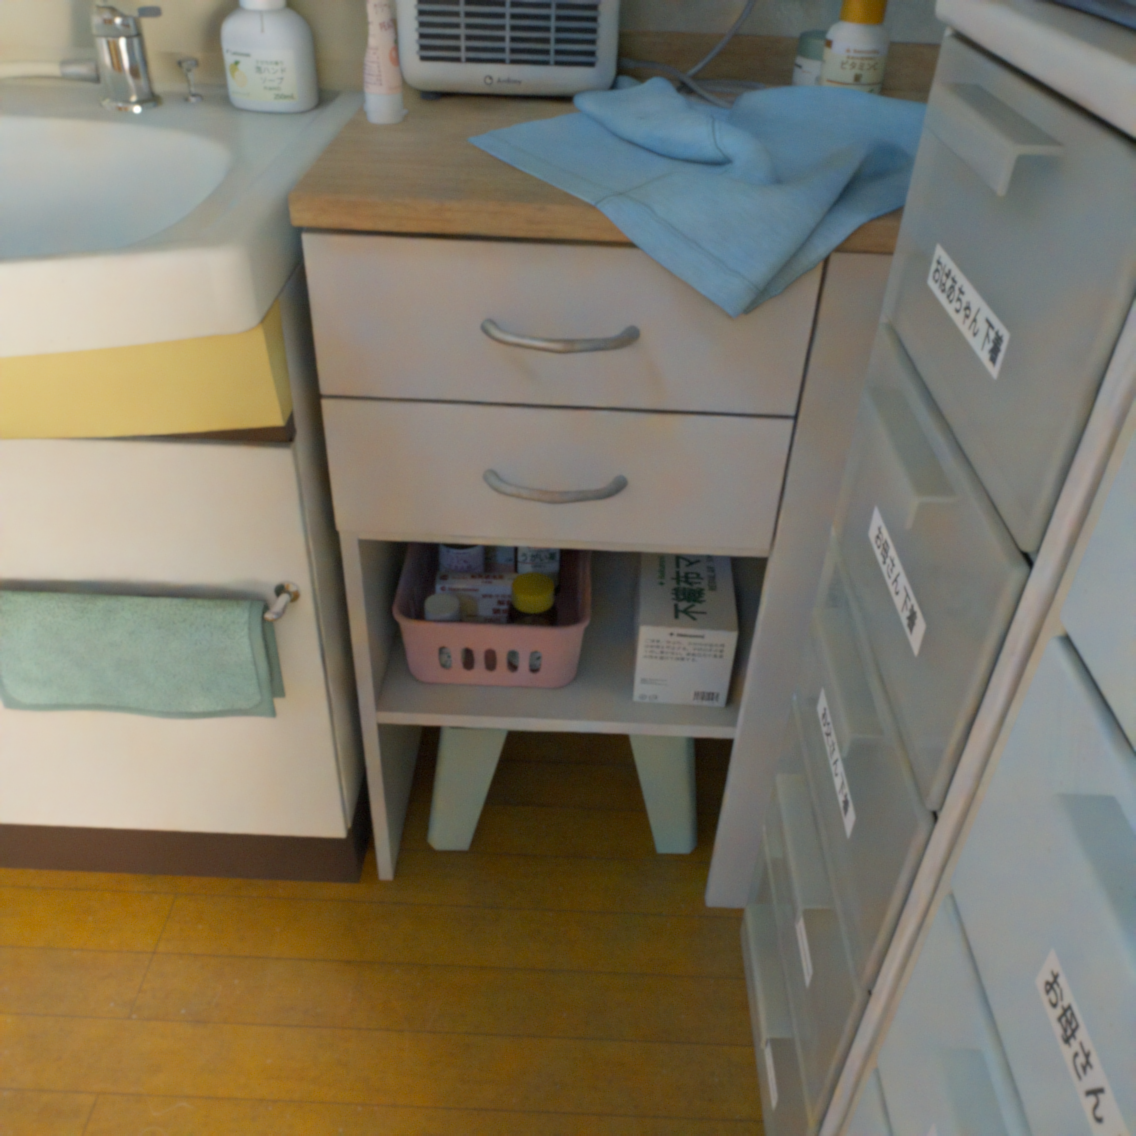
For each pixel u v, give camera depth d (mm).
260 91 984
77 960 1106
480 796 1197
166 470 836
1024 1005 445
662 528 880
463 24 905
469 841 1231
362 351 790
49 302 654
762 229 699
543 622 1096
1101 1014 383
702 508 867
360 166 770
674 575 1075
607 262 744
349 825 1119
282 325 778
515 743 1389
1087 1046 391
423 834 1260
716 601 1042
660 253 710
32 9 1030
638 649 1027
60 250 989
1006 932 466
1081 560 414
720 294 709
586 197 720
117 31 953
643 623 1009
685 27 1049
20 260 644
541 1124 986
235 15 959
